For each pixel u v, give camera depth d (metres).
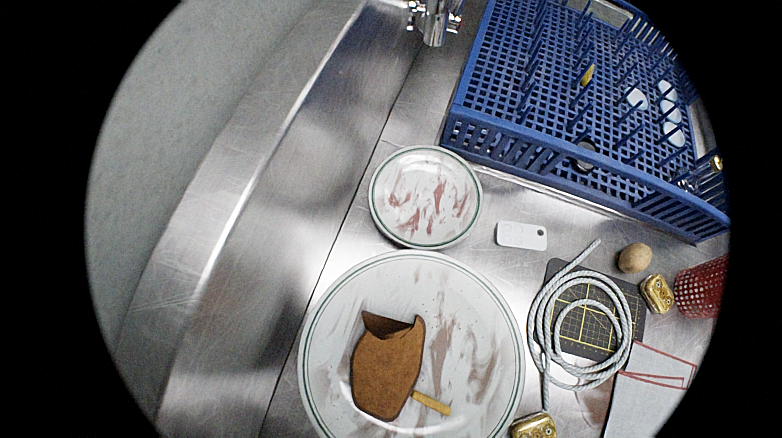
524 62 0.505
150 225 0.173
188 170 0.193
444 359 0.331
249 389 0.267
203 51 0.166
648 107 0.494
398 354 0.319
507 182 0.448
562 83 0.501
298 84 0.207
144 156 0.153
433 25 0.199
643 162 0.454
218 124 0.206
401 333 0.326
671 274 0.415
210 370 0.189
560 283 0.392
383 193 0.400
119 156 0.135
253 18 0.196
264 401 0.318
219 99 0.198
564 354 0.374
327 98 0.240
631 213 0.428
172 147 0.172
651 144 0.466
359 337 0.334
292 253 0.277
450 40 0.536
